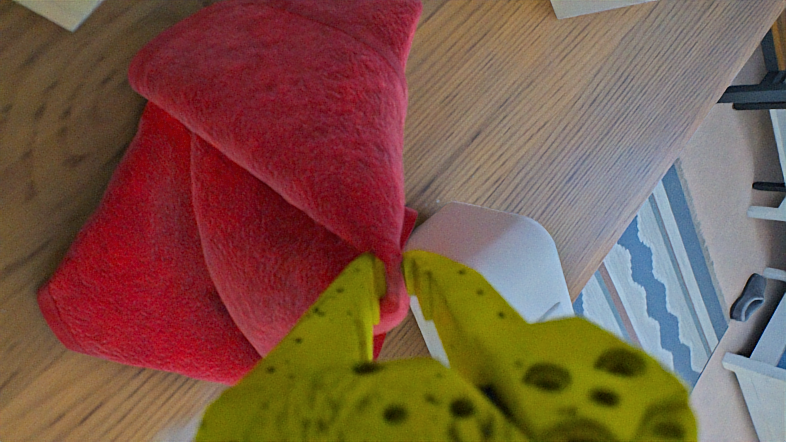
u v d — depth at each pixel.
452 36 0.274
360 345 0.113
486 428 0.063
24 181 0.179
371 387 0.071
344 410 0.068
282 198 0.179
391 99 0.169
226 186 0.181
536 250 0.222
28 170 0.179
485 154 0.299
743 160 2.280
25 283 0.183
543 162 0.328
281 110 0.157
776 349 2.416
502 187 0.310
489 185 0.304
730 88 1.956
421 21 0.262
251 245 0.175
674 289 2.090
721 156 2.164
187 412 0.222
